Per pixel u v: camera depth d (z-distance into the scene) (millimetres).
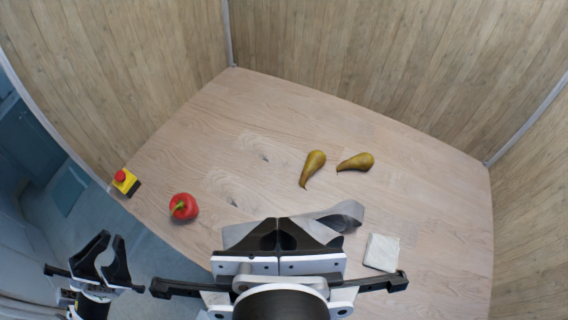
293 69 935
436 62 639
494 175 746
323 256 132
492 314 437
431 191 715
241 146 755
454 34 534
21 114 807
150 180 644
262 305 91
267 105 885
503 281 468
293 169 719
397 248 585
